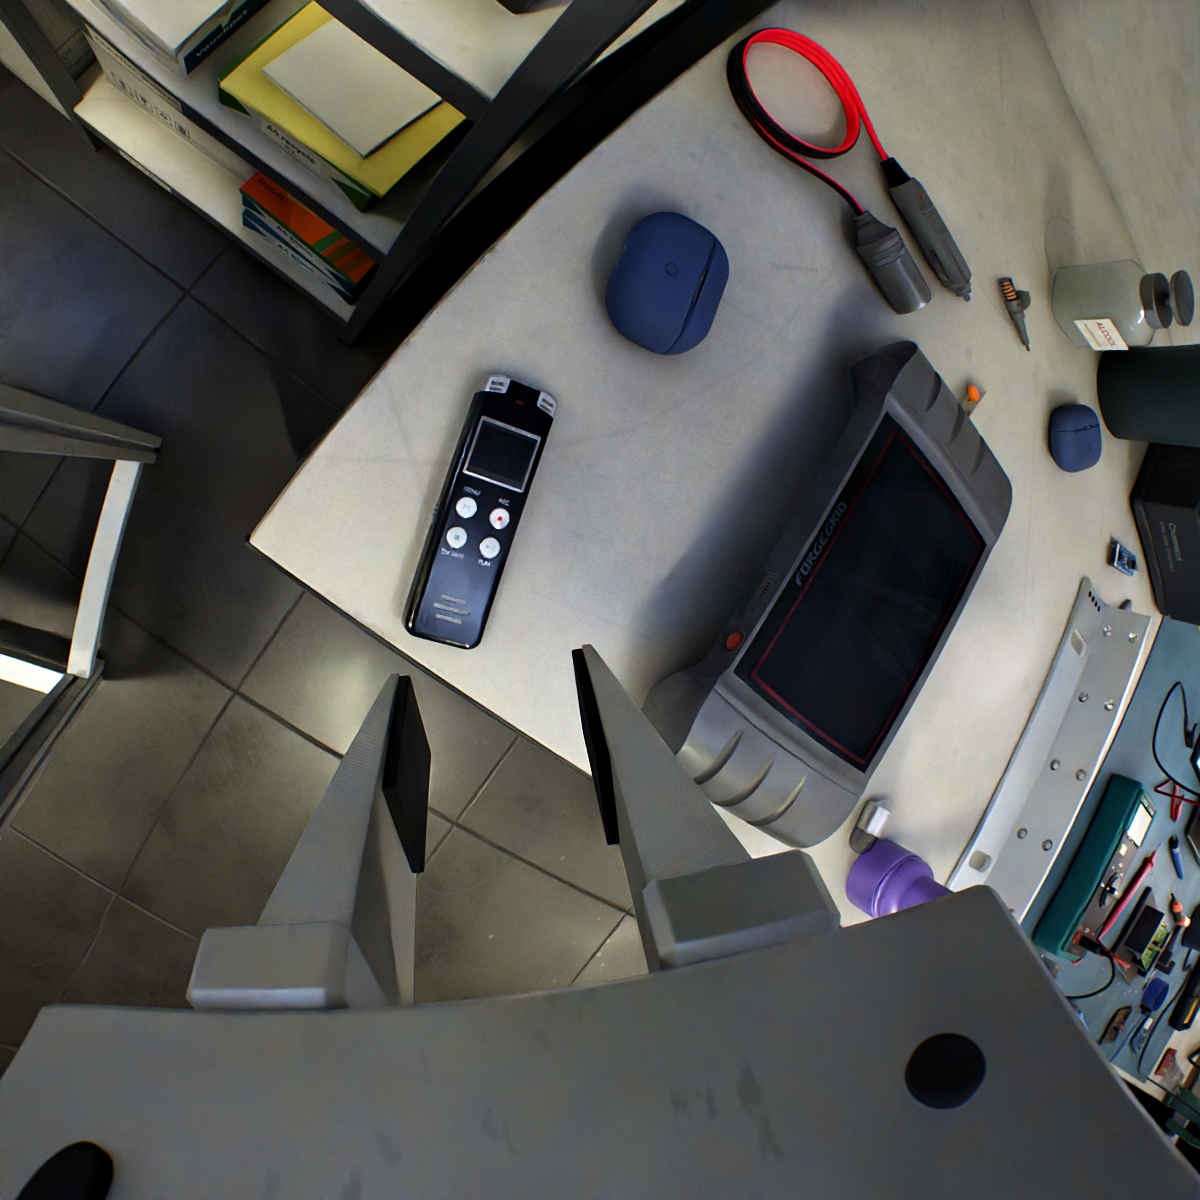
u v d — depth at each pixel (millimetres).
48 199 792
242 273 959
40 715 681
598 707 114
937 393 312
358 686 1160
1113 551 483
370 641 1156
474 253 1103
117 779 1010
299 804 1150
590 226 268
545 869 1368
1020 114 370
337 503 251
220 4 474
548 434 278
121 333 896
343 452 248
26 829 944
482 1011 53
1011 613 425
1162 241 437
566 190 261
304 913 77
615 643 307
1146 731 578
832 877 394
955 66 338
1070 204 406
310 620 1109
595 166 264
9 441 342
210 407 984
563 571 291
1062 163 397
